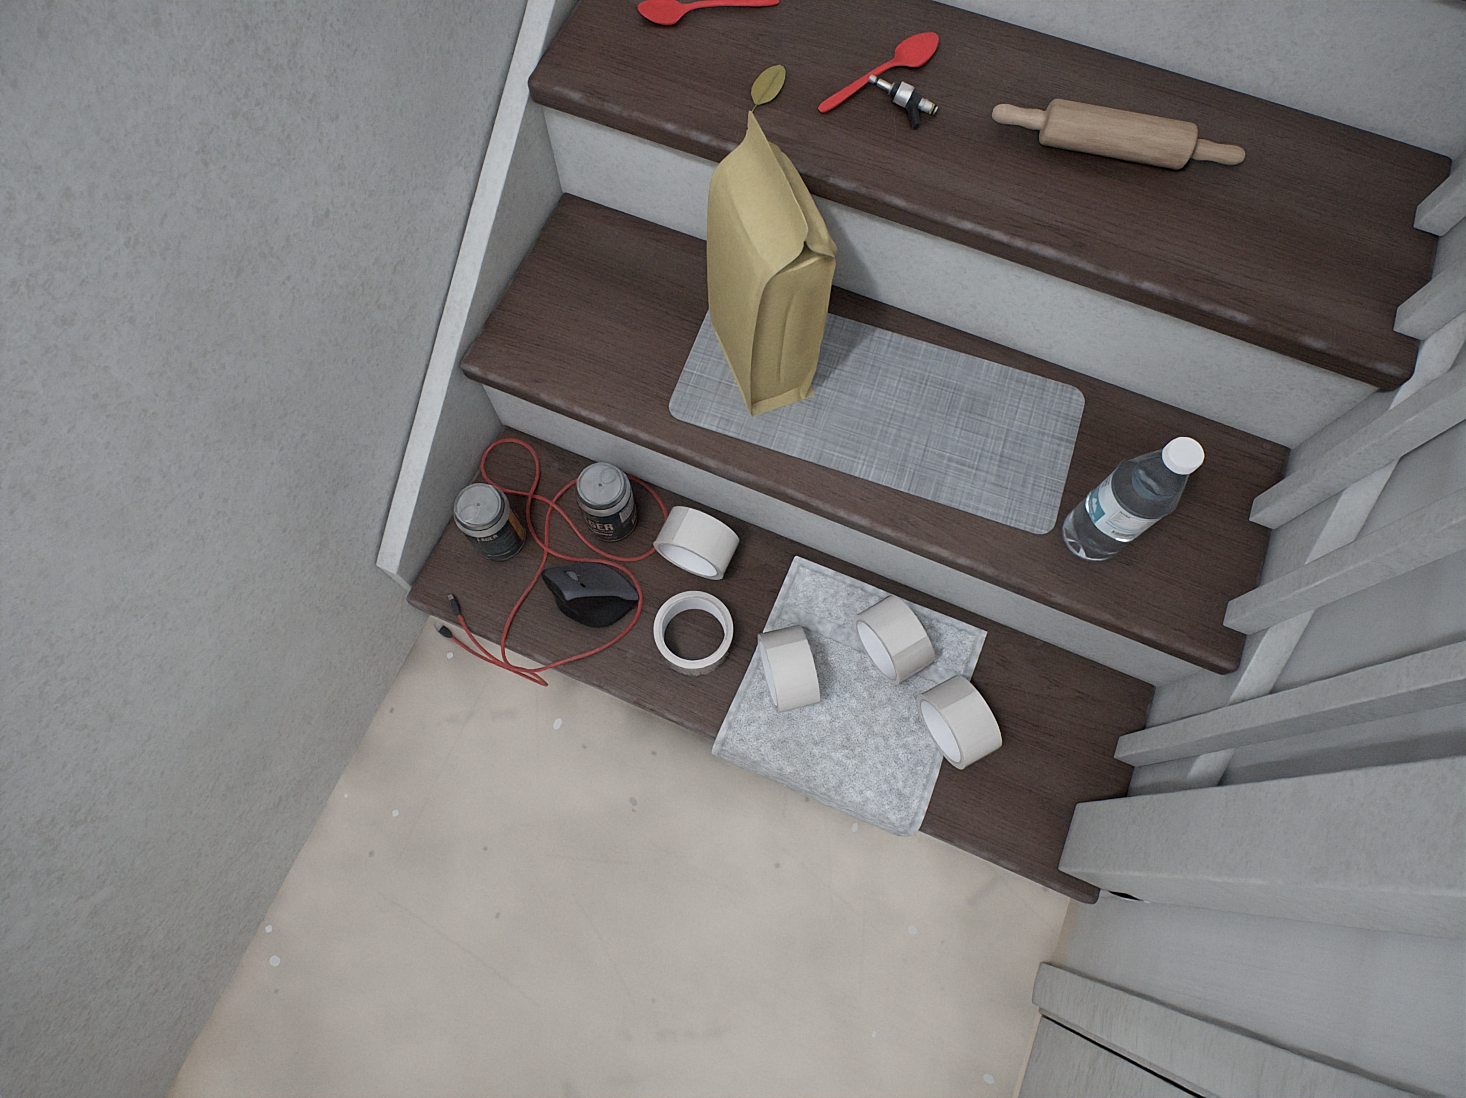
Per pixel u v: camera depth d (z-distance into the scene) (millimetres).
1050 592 891
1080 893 965
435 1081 1078
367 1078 1081
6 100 476
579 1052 1086
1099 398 962
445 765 1205
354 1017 1104
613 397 975
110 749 753
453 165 898
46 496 598
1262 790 645
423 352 984
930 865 1149
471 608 1088
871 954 1116
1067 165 842
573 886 1150
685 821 1174
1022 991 1097
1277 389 869
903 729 1024
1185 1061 734
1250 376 869
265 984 1118
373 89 744
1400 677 585
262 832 1057
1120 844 841
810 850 1159
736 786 1188
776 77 884
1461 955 527
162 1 538
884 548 1009
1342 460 772
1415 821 486
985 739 937
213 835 958
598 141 962
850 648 1057
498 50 893
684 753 1204
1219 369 878
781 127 865
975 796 1002
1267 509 880
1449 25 739
